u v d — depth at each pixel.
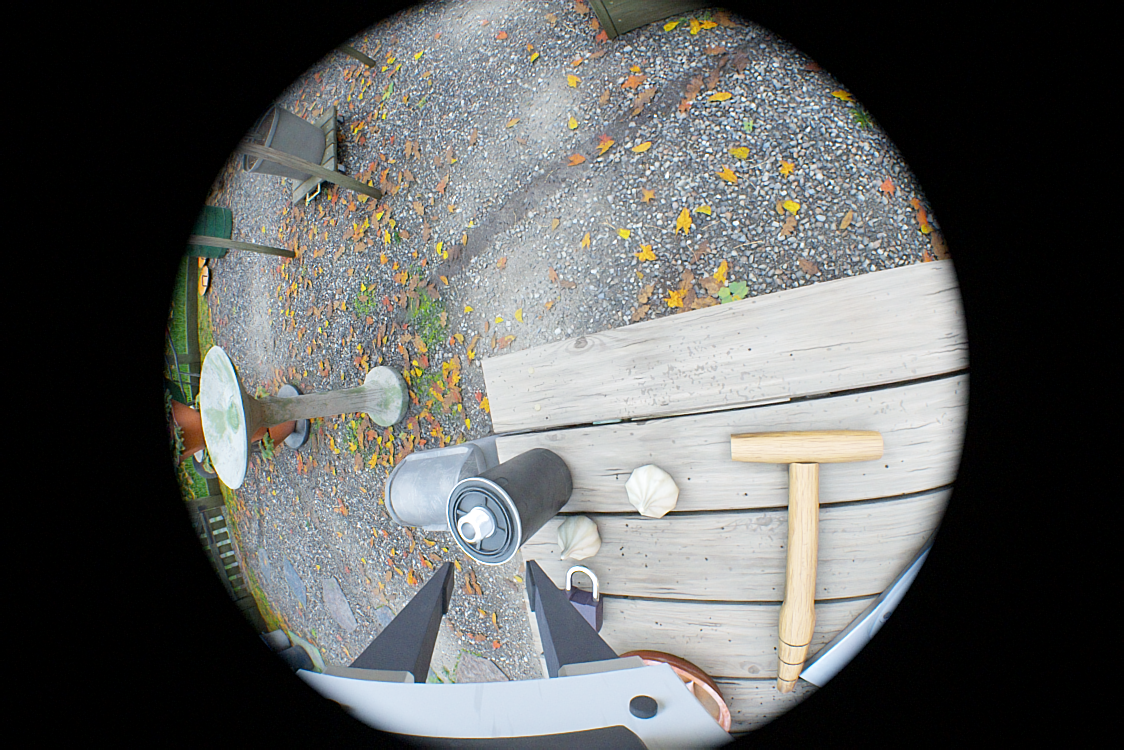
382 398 1.586
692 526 0.339
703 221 1.061
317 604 2.271
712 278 1.055
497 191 1.368
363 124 1.702
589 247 1.219
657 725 0.059
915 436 0.253
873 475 0.270
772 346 0.300
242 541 2.850
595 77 1.162
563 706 0.065
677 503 0.344
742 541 0.319
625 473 0.364
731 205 1.024
